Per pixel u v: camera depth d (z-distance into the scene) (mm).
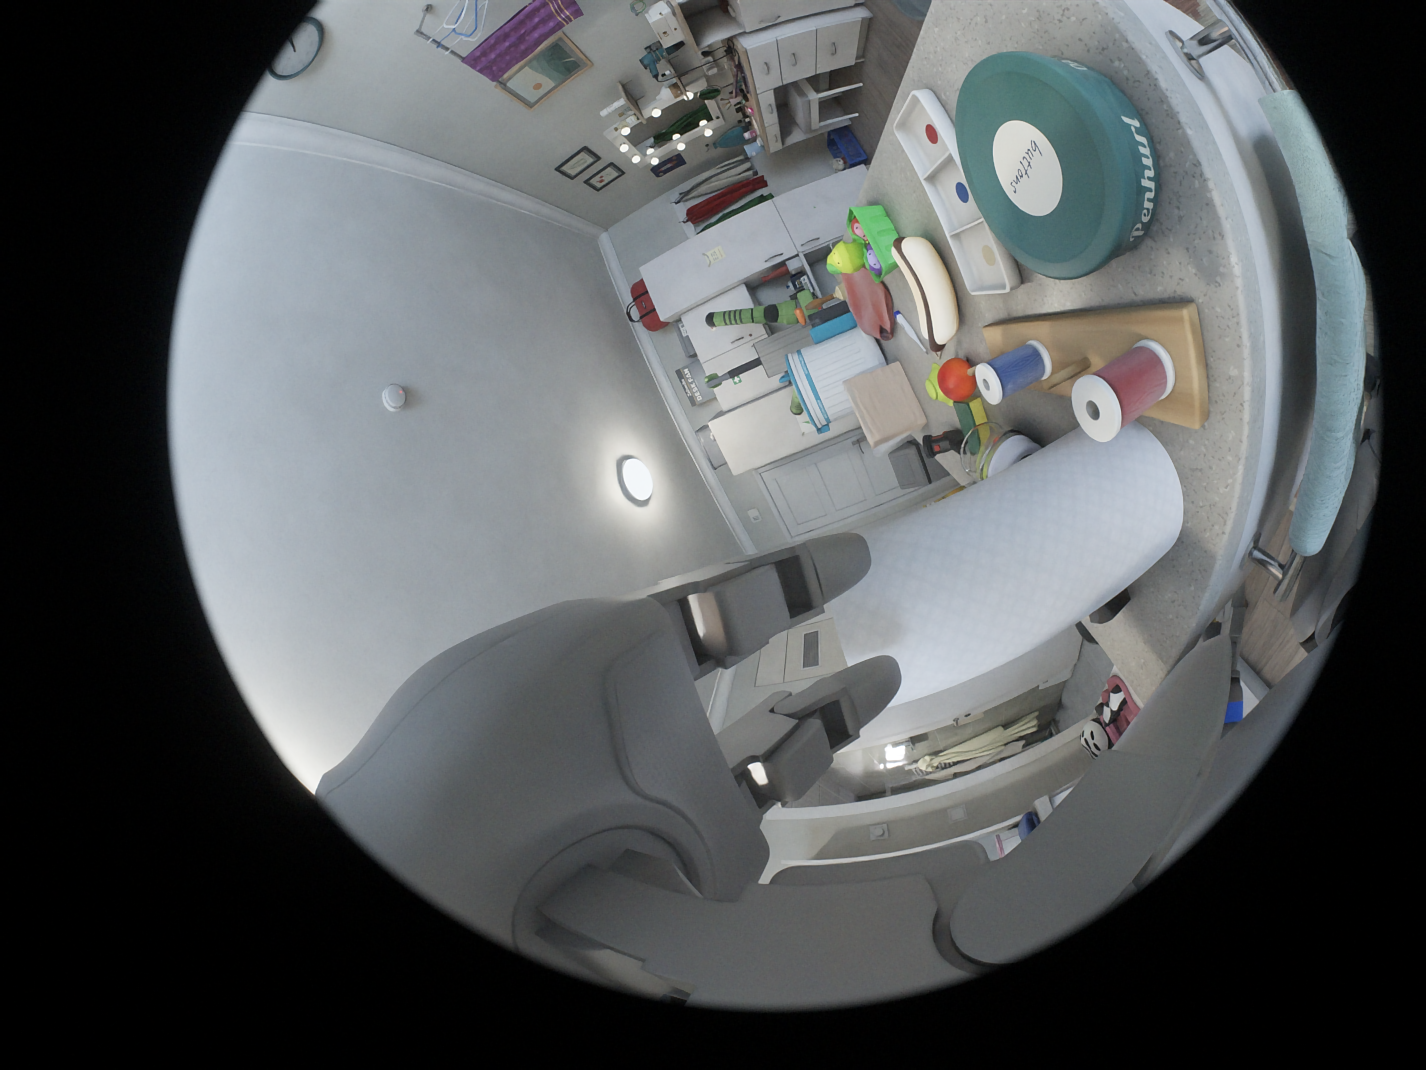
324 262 444
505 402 1420
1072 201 101
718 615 75
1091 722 570
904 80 208
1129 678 135
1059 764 555
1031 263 155
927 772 1894
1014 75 83
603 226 2932
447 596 741
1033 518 145
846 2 911
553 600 1215
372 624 397
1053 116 80
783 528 3482
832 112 2128
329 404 488
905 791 2060
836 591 105
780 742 69
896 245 355
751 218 2427
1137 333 113
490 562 1003
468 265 1329
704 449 2946
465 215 1320
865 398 812
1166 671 88
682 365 3246
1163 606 112
